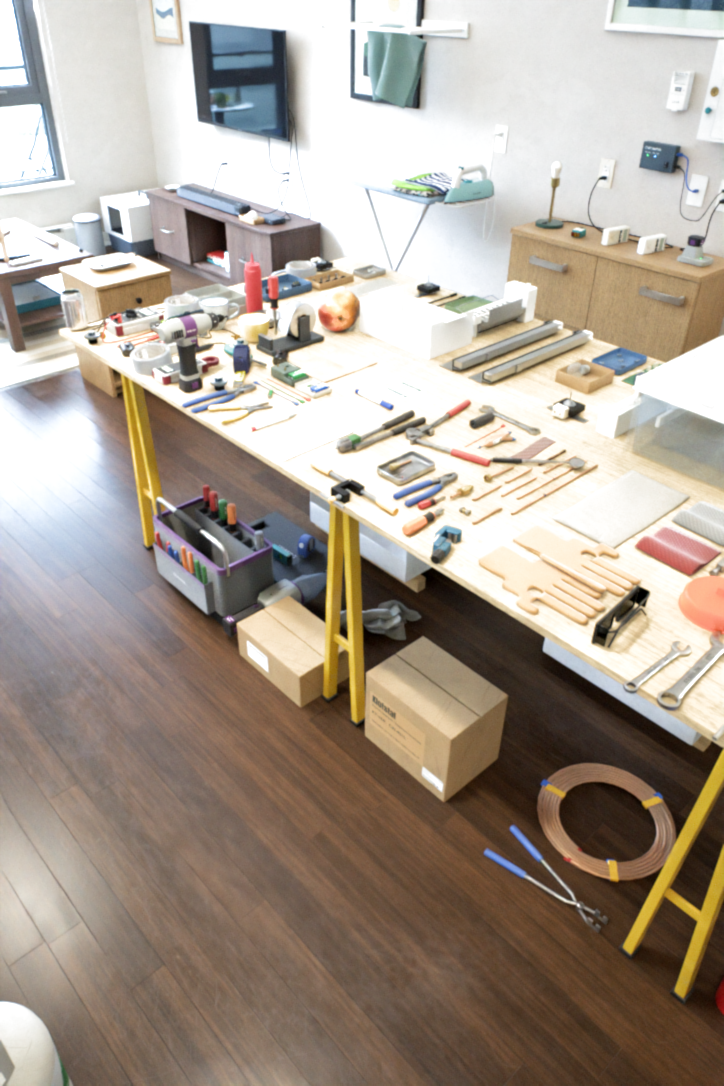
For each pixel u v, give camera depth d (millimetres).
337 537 1999
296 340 2452
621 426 2000
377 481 1821
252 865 1927
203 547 2886
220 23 4972
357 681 2197
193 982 1705
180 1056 1589
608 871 1912
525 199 3860
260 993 1688
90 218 5643
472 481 1826
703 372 1909
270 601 2565
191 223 5377
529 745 2234
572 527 1670
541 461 1877
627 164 3429
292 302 2408
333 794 2095
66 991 1687
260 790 2102
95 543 2982
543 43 3499
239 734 2253
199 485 3321
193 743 2225
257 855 1949
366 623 2619
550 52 3491
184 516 2573
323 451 1929
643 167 3349
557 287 3551
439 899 1863
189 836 1989
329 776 2141
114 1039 1613
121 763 2167
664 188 3353
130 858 1938
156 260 5805
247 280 2562
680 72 3104
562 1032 1634
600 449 1954
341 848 1967
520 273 3667
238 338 2404
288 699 2363
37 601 2709
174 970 1724
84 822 2017
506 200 3940
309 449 1928
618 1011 1668
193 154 5700
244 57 4796
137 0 5499
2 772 2138
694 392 1820
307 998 1681
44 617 2643
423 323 2343
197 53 5102
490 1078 1565
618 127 3397
